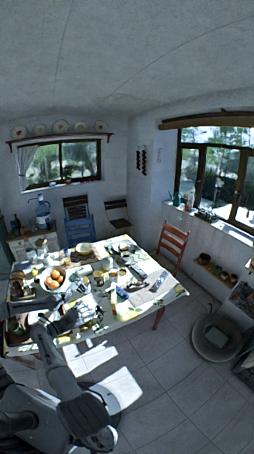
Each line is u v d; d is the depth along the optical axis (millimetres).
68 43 336
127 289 926
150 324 1340
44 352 252
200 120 1110
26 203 1916
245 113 736
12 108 956
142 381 769
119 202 2622
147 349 1070
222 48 288
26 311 452
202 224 1662
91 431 74
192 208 1999
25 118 1373
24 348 454
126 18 208
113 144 2231
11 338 473
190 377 749
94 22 219
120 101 1361
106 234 2912
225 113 895
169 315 1433
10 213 1822
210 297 1602
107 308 786
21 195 1826
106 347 1083
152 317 1423
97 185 2416
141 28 272
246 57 274
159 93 1083
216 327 1143
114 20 218
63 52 403
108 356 995
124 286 950
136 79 824
